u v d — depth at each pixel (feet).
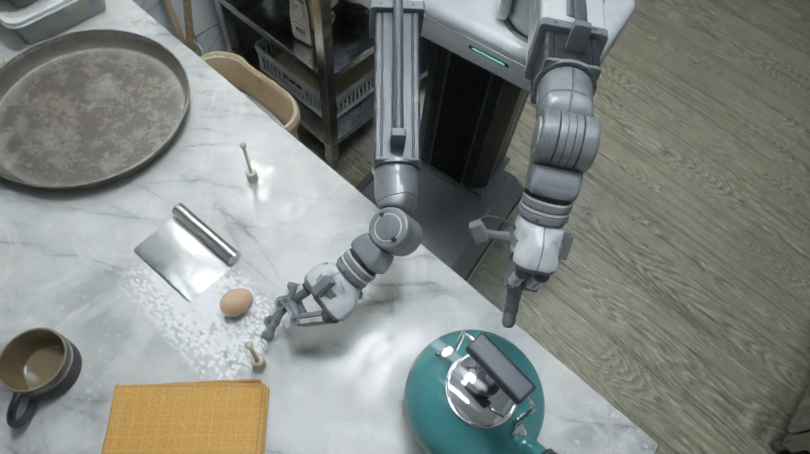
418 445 2.766
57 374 2.620
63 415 2.714
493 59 3.419
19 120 3.559
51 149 3.467
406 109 2.775
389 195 2.663
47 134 3.521
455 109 5.186
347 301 2.672
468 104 5.033
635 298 6.507
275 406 2.809
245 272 3.157
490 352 2.221
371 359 2.963
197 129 3.628
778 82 8.493
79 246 3.162
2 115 3.569
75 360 2.752
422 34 3.622
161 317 2.993
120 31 3.841
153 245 3.192
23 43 3.890
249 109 3.741
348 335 3.019
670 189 7.330
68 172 3.394
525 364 2.688
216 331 2.975
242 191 3.420
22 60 3.700
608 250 6.802
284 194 3.431
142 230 3.240
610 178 7.348
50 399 2.746
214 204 3.360
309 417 2.795
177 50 3.959
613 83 8.220
